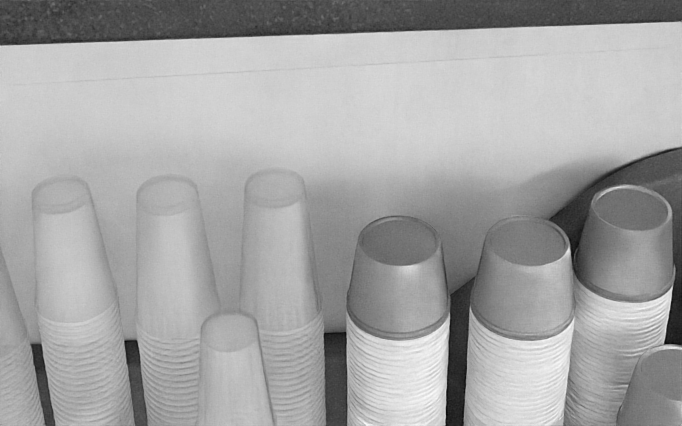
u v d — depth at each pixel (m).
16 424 1.232
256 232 1.201
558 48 1.133
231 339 1.250
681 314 1.250
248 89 1.120
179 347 1.236
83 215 1.170
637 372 1.061
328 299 1.252
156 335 1.252
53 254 1.189
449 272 1.250
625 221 1.090
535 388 1.079
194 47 1.094
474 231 1.228
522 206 1.218
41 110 1.109
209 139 1.143
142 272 1.211
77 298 1.218
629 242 1.079
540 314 1.042
